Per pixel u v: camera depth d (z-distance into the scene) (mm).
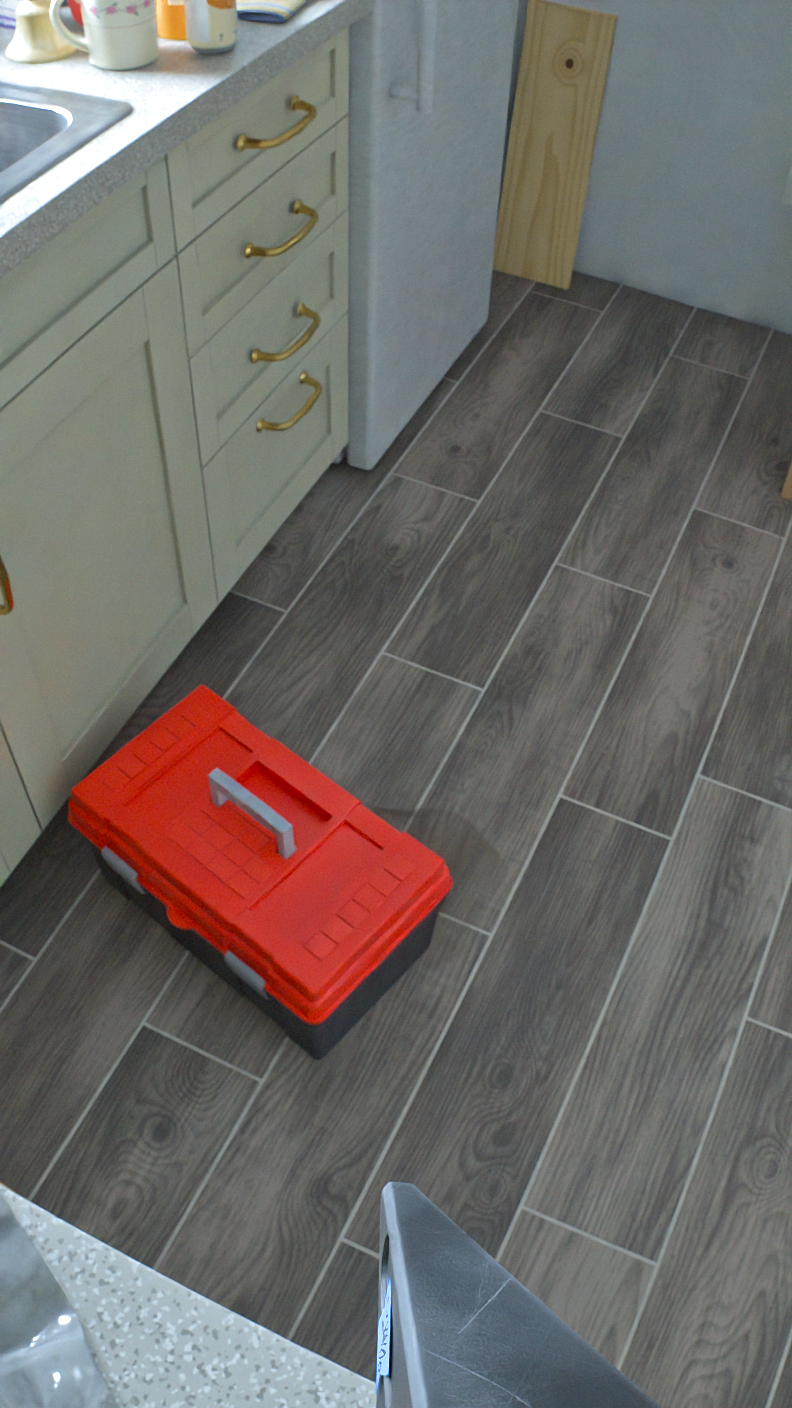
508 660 1871
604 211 2455
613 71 2213
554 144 2331
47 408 1189
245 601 1936
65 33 1178
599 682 1848
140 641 1594
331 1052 1466
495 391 2301
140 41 1181
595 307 2501
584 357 2383
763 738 1788
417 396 2152
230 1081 1438
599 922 1589
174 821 1410
